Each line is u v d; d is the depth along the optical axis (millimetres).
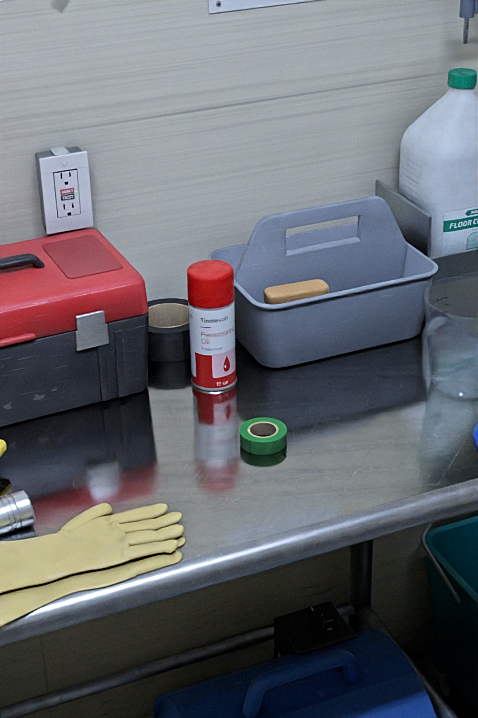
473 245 1986
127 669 2188
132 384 1762
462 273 1975
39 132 1781
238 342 1902
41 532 1495
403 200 1967
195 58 1824
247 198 1962
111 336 1708
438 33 1966
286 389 1776
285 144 1946
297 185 1987
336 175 2007
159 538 1463
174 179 1897
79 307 1668
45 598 1387
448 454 1623
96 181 1848
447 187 1921
